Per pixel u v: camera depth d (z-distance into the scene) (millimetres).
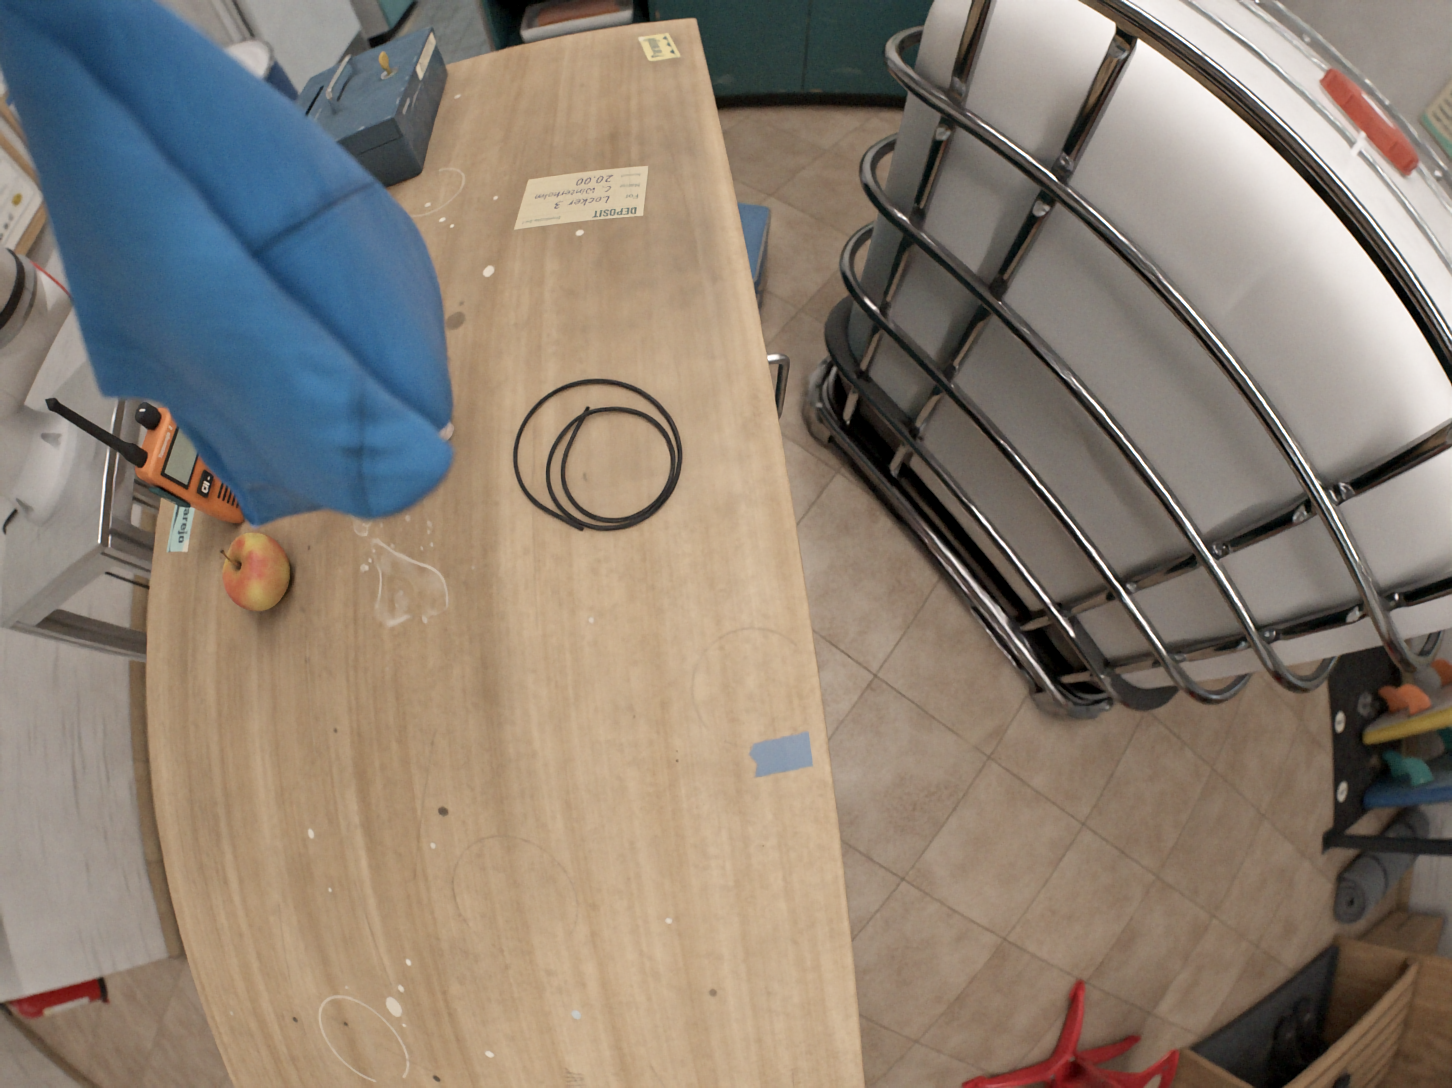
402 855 347
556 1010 320
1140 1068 957
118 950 735
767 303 1531
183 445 319
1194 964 1045
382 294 134
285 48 1318
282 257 99
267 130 81
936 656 1296
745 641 389
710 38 1415
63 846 696
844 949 335
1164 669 767
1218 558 578
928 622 1316
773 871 351
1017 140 486
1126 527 738
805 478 1401
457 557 403
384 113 428
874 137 1743
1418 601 299
